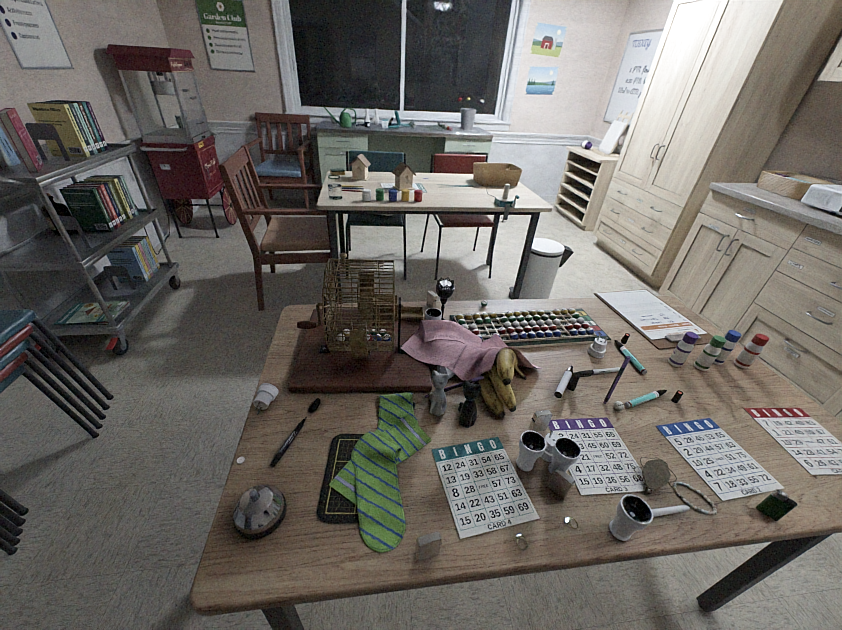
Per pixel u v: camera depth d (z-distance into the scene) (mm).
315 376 859
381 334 923
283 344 986
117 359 1945
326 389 839
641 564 1249
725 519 649
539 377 930
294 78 3787
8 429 1559
